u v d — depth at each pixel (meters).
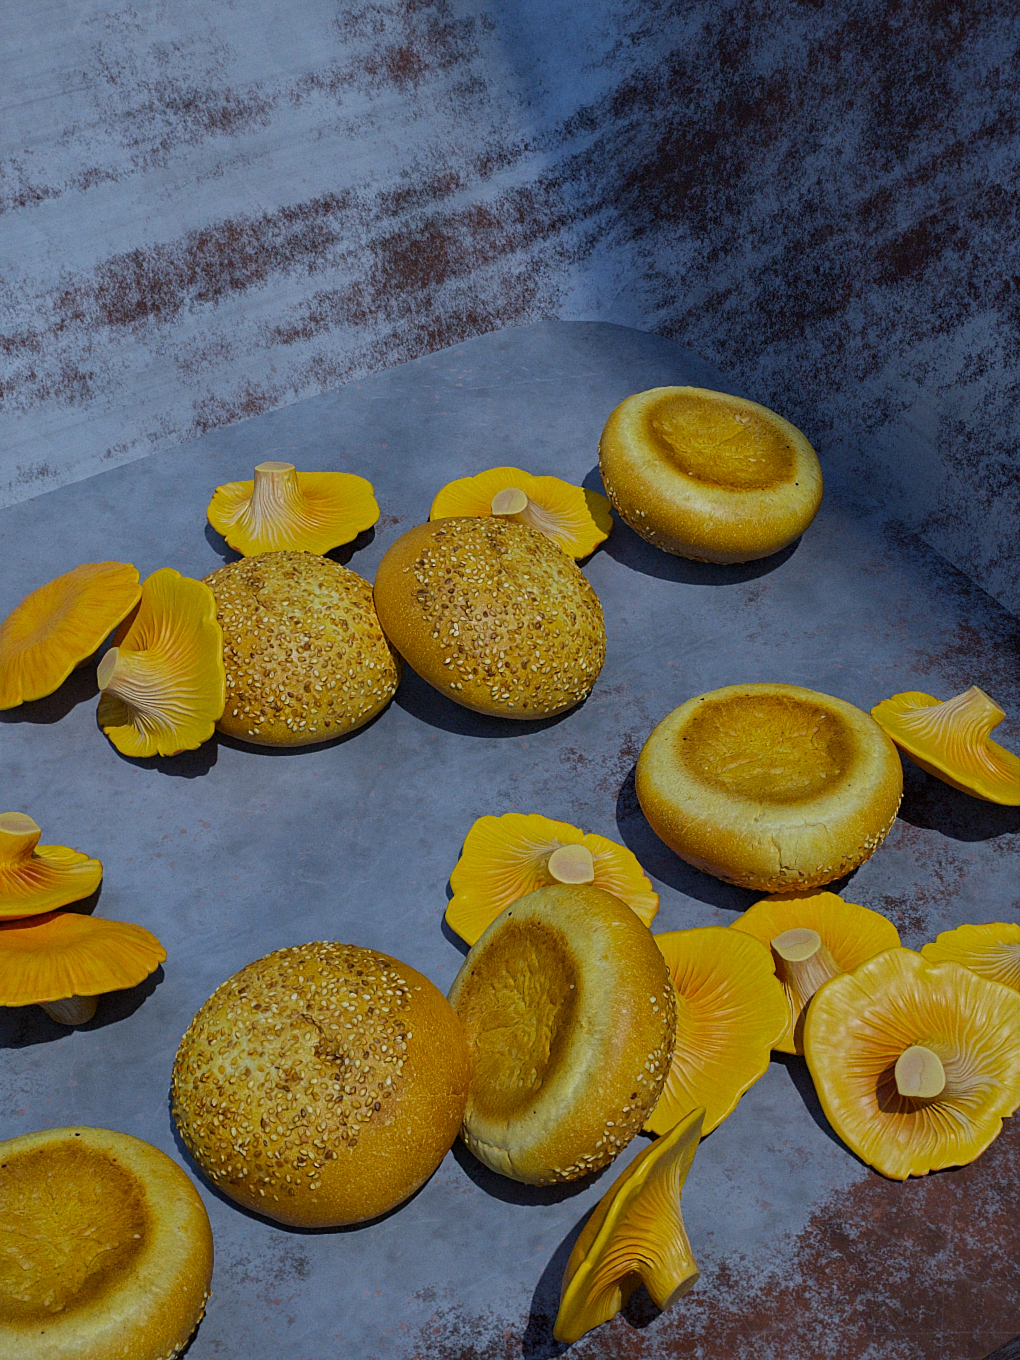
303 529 0.683
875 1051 0.535
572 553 0.686
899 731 0.596
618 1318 0.497
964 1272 0.507
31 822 0.573
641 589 0.686
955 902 0.592
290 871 0.595
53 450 0.717
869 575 0.693
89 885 0.571
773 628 0.673
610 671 0.657
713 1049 0.536
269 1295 0.499
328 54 0.763
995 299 0.676
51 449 0.717
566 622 0.622
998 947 0.569
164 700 0.609
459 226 0.785
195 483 0.721
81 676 0.651
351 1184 0.495
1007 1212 0.520
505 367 0.774
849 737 0.583
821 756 0.580
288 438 0.740
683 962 0.556
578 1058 0.487
